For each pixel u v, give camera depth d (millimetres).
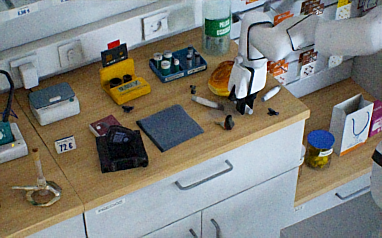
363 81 2907
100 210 1869
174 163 1907
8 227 1750
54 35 2099
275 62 2559
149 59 2207
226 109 2066
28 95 2039
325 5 2635
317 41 1692
